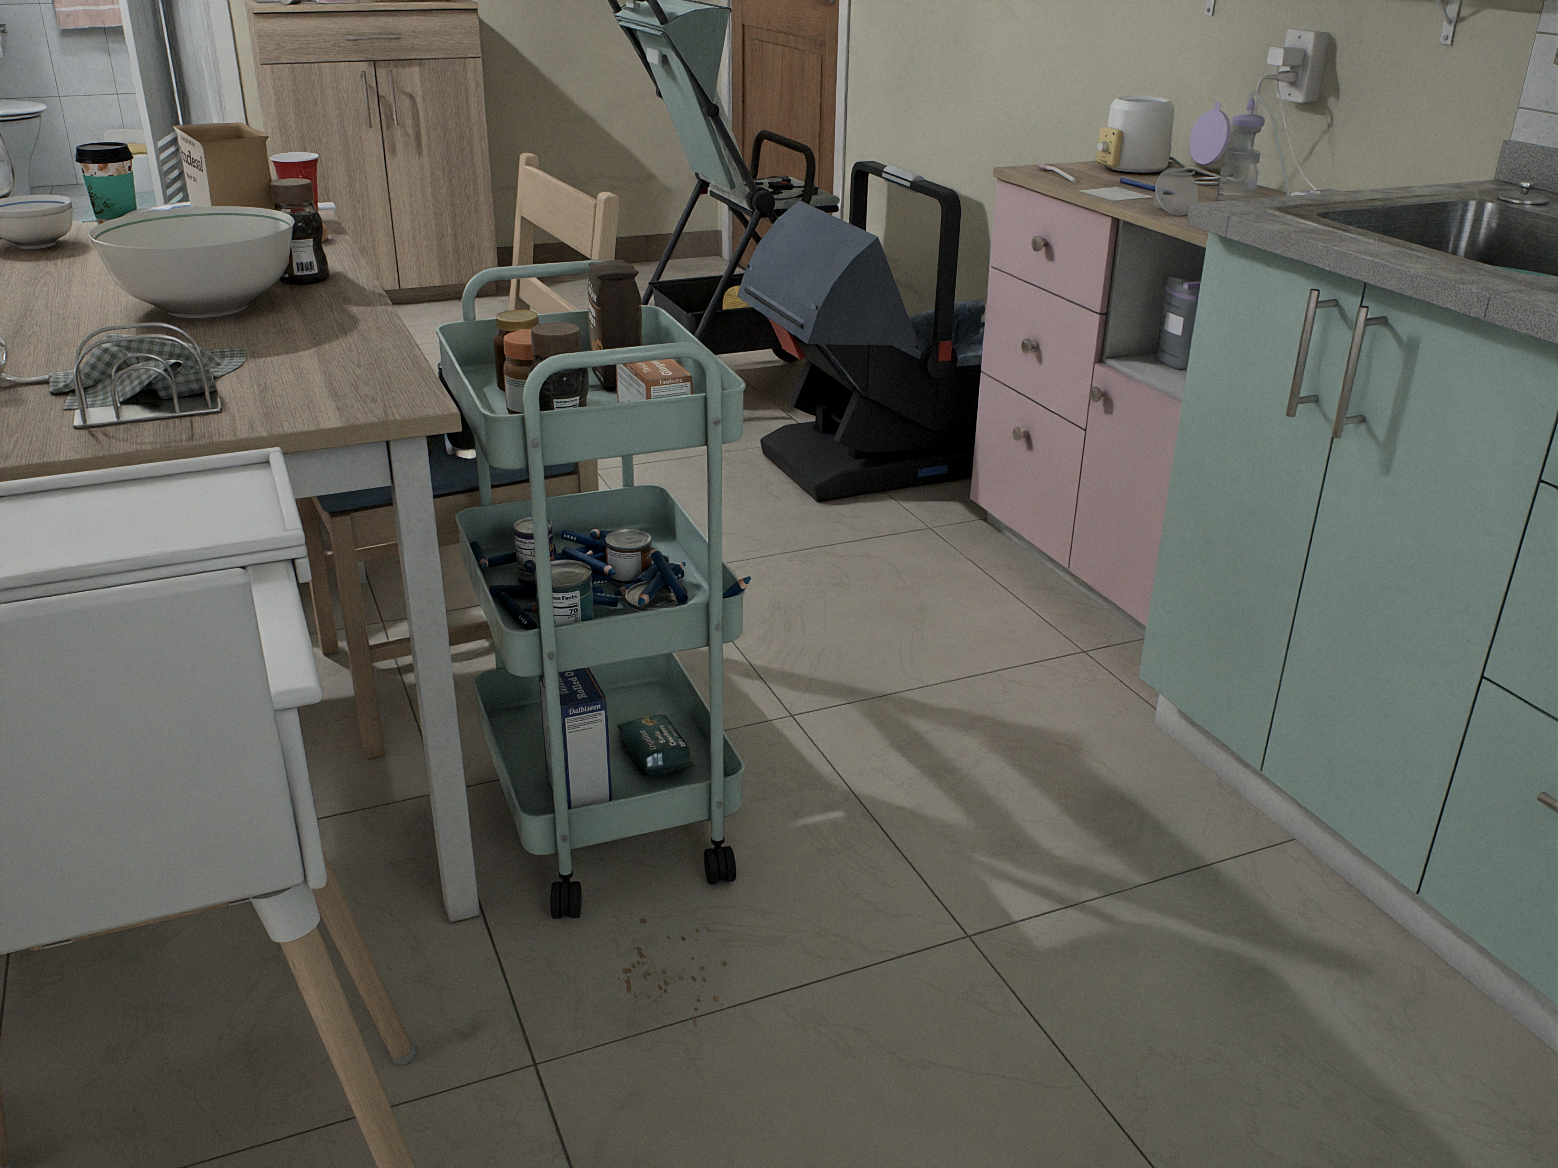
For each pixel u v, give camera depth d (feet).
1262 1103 5.192
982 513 10.166
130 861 3.262
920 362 9.959
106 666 2.952
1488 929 5.454
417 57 13.986
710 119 11.023
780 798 6.920
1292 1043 5.468
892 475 10.431
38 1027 5.455
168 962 5.800
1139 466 7.973
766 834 6.653
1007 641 8.415
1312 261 5.551
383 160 14.288
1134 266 7.991
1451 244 6.436
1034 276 8.644
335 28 13.572
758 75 15.306
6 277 6.543
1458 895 5.569
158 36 15.112
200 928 5.993
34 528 3.987
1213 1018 5.587
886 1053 5.398
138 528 3.996
